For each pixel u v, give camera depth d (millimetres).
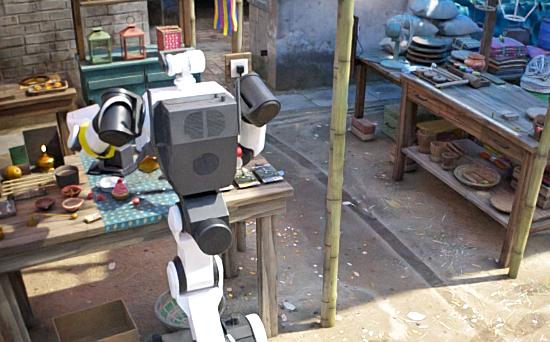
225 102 1696
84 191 2322
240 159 2084
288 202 4035
